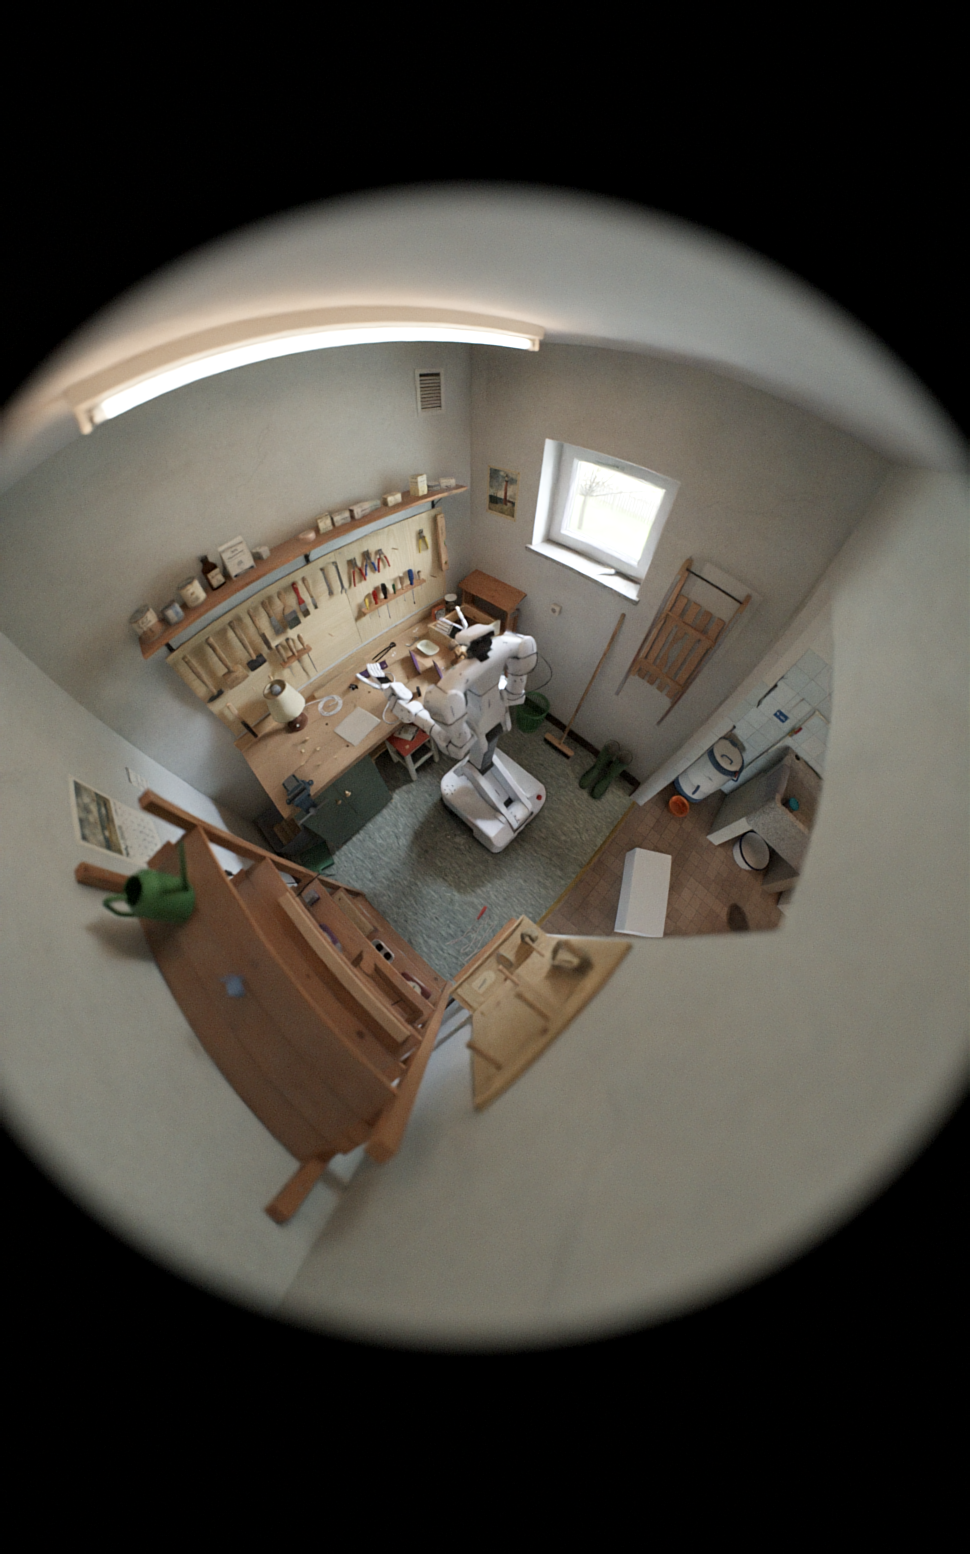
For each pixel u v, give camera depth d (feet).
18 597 1.477
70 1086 0.506
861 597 1.403
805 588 2.893
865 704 1.013
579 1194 0.507
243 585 3.465
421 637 7.190
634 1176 0.465
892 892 0.474
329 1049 1.701
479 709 4.859
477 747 5.396
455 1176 0.922
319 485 3.701
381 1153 1.012
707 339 0.853
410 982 4.906
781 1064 0.453
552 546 5.826
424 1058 2.342
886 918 0.450
